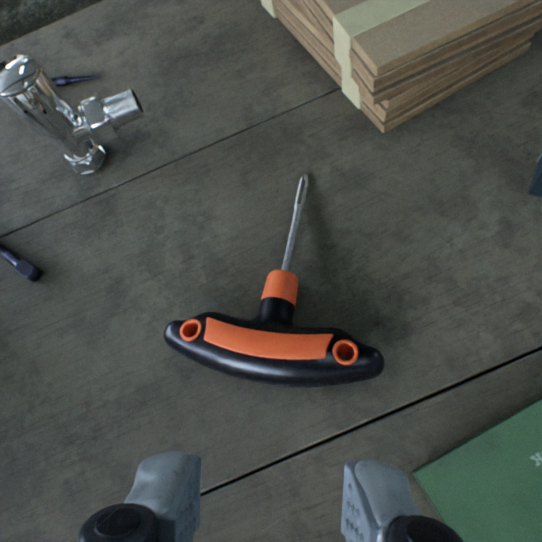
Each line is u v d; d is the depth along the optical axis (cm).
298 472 22.4
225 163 30.9
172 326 24.1
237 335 22.6
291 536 21.4
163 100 34.4
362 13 25.7
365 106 29.7
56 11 177.1
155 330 26.9
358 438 22.5
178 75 35.2
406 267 25.6
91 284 29.0
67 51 38.9
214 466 23.2
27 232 31.7
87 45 38.7
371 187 28.0
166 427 24.5
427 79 26.6
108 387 26.0
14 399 26.8
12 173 34.3
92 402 25.8
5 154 35.3
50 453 25.1
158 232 29.6
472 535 19.1
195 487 9.6
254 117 32.1
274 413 23.7
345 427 22.8
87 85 36.7
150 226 29.9
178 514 8.3
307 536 21.2
